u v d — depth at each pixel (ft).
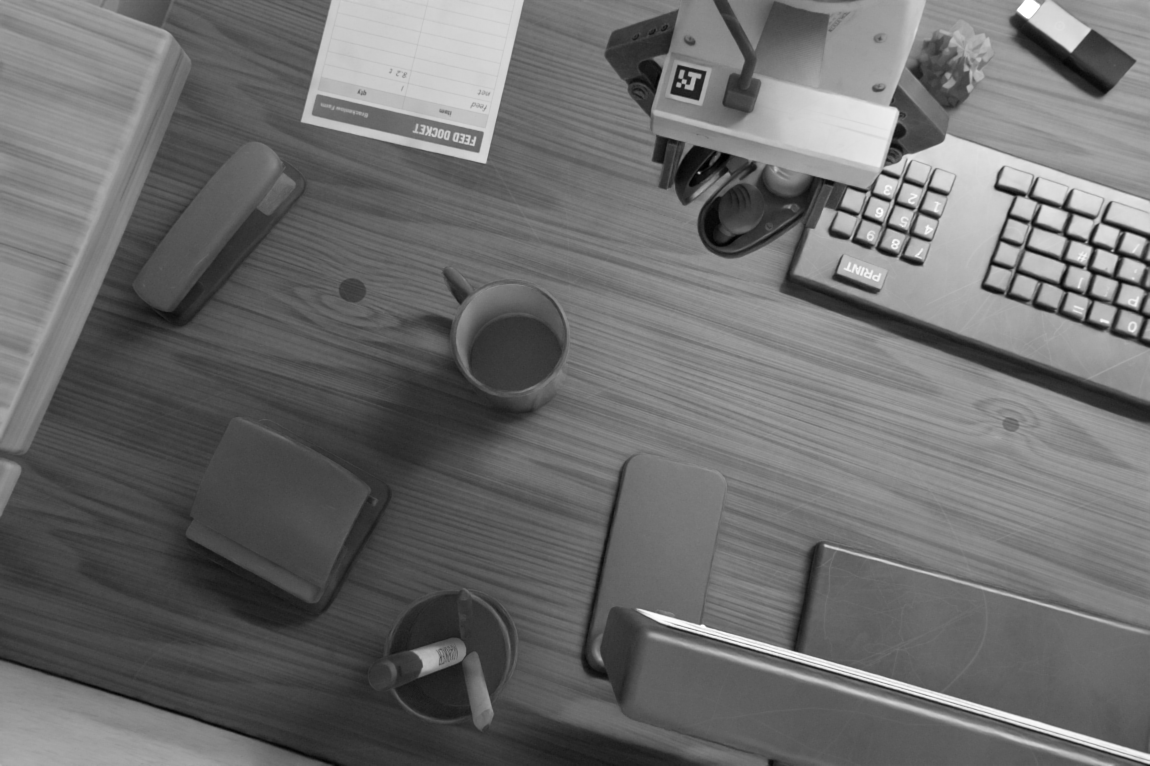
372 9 2.963
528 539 2.726
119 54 1.258
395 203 2.875
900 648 2.643
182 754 2.341
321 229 2.861
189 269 2.674
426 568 2.712
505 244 2.857
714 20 1.543
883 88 1.580
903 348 2.815
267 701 2.658
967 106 2.927
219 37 2.948
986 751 1.323
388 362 2.801
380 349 2.807
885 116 1.389
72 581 2.705
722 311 2.830
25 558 2.714
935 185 2.816
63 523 2.728
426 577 2.709
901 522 2.739
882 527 2.737
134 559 2.714
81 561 2.713
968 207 2.825
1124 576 2.722
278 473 2.526
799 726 1.326
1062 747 1.330
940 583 2.669
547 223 2.868
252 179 2.681
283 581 2.583
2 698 2.364
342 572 2.659
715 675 1.335
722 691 1.332
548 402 2.786
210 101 2.918
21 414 1.213
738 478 2.755
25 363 1.199
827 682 1.337
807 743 1.322
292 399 2.783
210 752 2.423
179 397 2.783
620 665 1.467
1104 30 2.963
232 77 2.930
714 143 1.448
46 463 2.753
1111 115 2.923
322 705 2.657
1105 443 2.777
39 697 2.455
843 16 1.469
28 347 1.201
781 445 2.770
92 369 2.794
